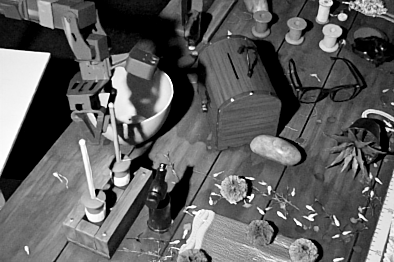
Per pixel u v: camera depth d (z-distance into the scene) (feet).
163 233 3.609
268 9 4.936
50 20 3.027
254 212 3.734
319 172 3.954
